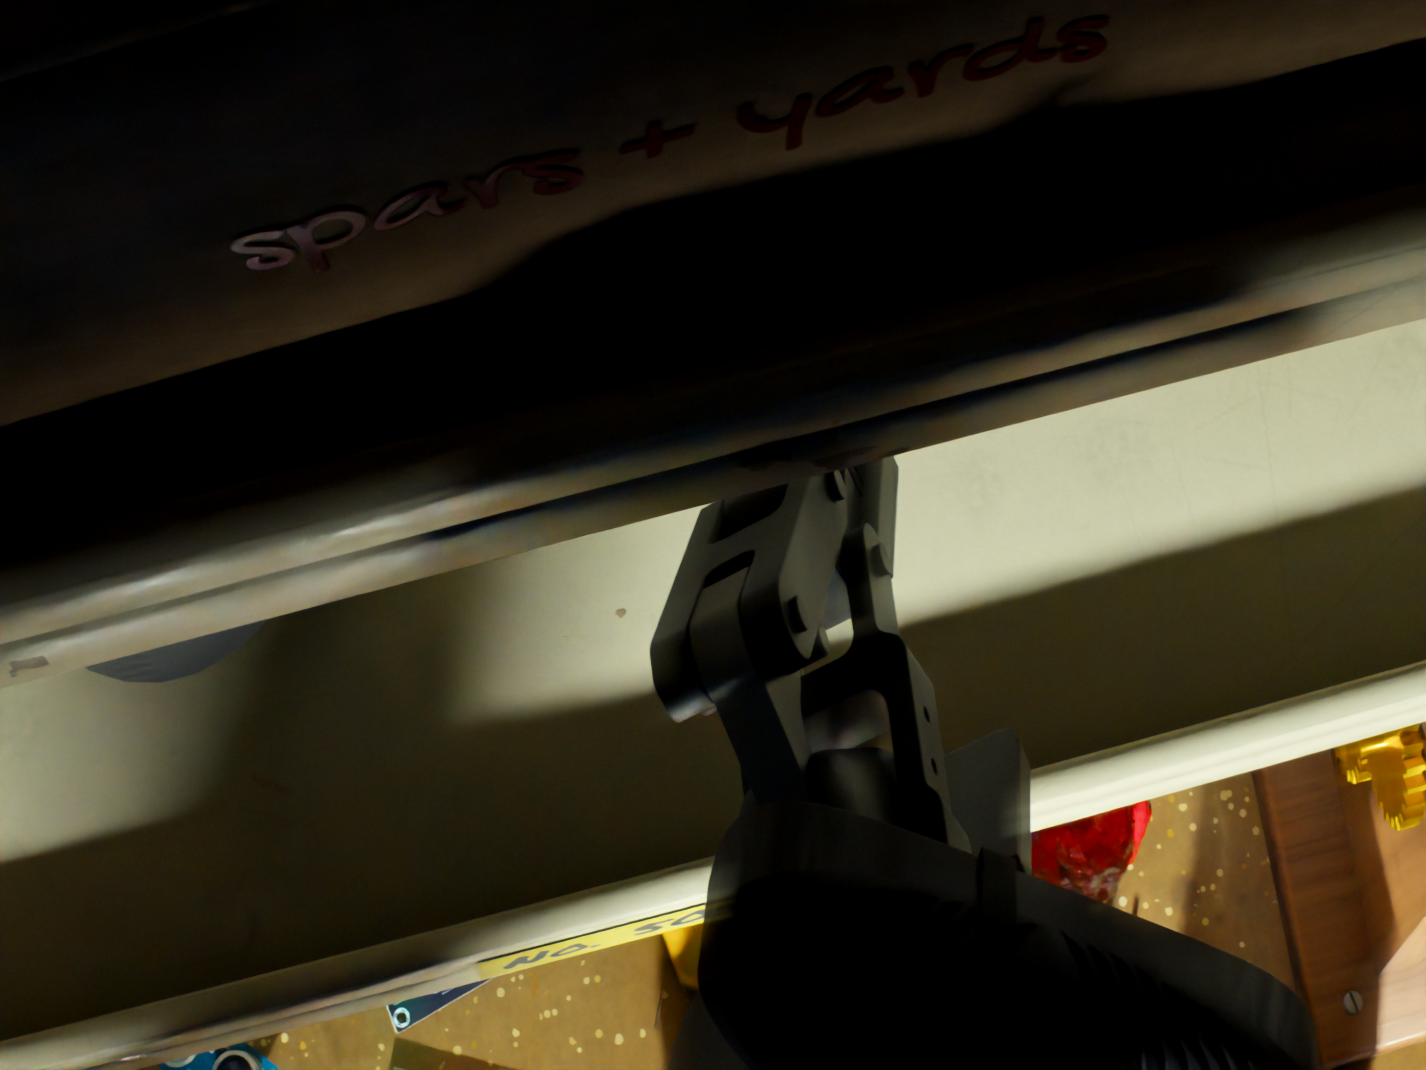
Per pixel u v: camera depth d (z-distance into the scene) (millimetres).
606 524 375
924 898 391
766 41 316
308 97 297
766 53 319
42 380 343
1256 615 659
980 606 658
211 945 639
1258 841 994
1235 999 397
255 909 641
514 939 629
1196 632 658
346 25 288
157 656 618
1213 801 996
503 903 642
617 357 365
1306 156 372
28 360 336
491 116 314
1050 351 358
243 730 649
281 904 641
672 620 479
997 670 655
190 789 646
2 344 330
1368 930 968
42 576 345
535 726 651
